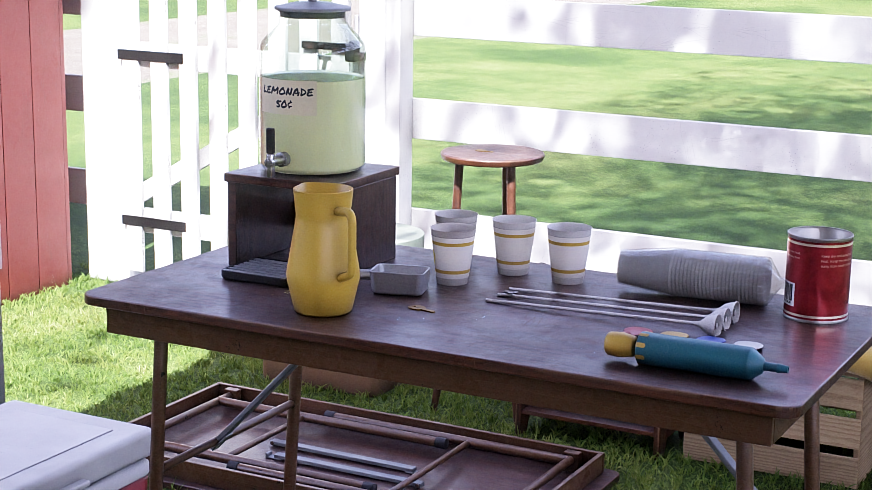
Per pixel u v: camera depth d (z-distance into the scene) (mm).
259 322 2575
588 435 4302
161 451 2821
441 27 5188
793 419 2333
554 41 5017
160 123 5627
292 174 2899
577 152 5051
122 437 3175
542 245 5166
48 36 5593
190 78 5533
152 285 2797
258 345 2612
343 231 2590
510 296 2748
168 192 5667
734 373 2299
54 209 5722
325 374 4668
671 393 2267
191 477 3897
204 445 2950
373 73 5224
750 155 4796
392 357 2499
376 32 5191
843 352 2458
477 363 2402
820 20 4628
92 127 5802
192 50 5508
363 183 2891
